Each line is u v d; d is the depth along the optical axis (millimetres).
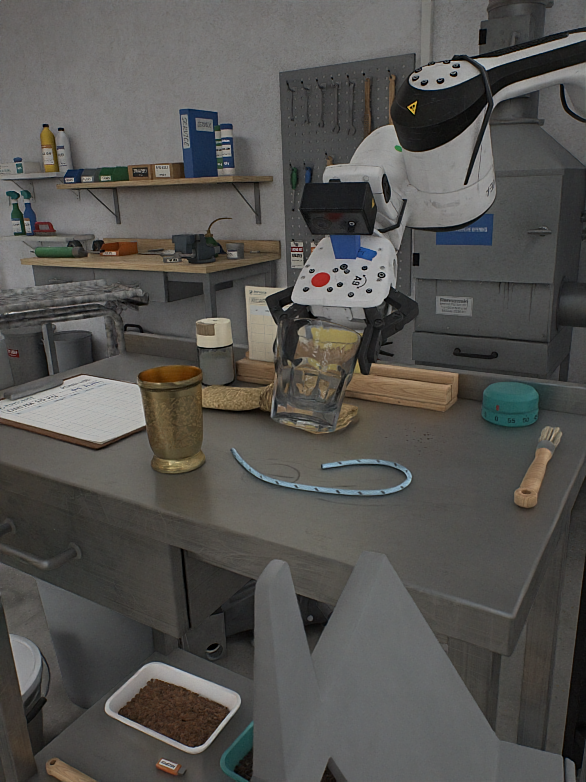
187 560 738
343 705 159
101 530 768
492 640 495
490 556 557
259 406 918
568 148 2449
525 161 2010
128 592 774
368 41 2727
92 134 3683
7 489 801
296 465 753
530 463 737
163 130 3414
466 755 197
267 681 130
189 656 1462
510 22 1999
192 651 1698
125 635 1528
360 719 162
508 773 207
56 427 888
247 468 739
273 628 128
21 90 3881
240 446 814
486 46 2052
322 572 567
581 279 2554
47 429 881
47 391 1053
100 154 3694
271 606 127
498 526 605
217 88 3172
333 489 678
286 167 3071
